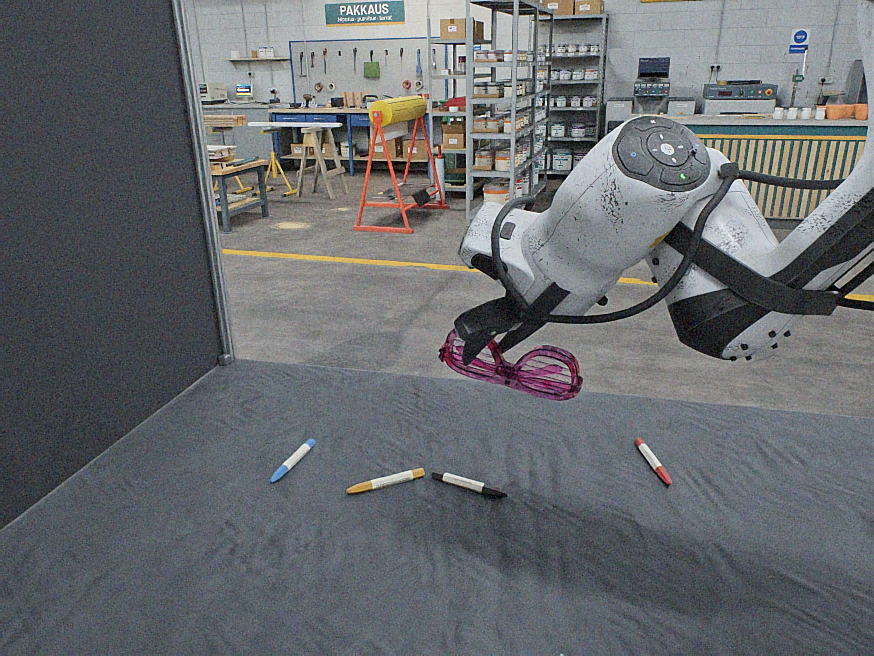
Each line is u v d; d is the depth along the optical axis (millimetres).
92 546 869
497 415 1174
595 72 8466
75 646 718
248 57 10037
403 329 3937
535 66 6588
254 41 9921
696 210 519
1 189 864
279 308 4315
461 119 7977
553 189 8176
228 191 8427
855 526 881
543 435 1108
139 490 982
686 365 3409
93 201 1021
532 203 629
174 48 1180
